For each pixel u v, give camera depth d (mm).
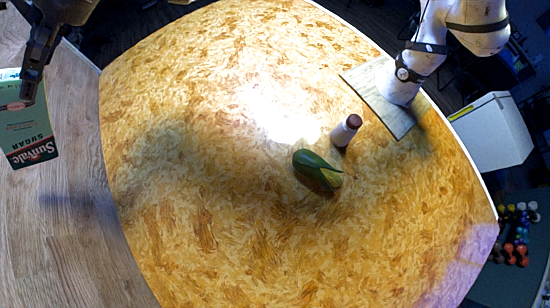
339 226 380
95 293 182
